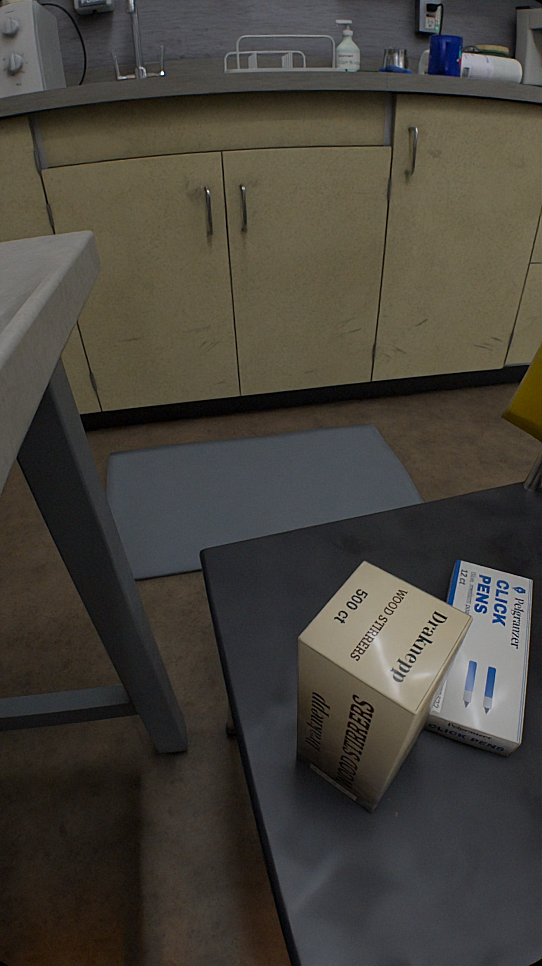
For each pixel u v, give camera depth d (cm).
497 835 26.9
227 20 127.2
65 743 74.5
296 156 105.6
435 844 26.9
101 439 146.2
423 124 104.6
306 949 22.8
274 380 141.9
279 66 136.5
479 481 123.9
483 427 144.1
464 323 140.1
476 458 131.8
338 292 128.3
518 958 20.8
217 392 141.2
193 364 134.4
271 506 117.3
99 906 56.2
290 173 107.8
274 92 98.0
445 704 31.5
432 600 23.4
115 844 62.7
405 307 134.1
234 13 126.1
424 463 130.8
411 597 23.6
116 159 109.8
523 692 31.8
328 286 126.8
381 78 95.0
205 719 77.7
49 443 34.6
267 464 130.8
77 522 39.7
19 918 53.9
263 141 104.2
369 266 125.1
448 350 145.2
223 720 77.5
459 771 30.3
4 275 24.1
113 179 102.4
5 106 86.6
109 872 59.7
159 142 100.8
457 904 24.1
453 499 51.9
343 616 22.9
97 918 54.9
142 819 65.5
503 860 25.7
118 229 109.4
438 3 125.7
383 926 23.5
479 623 36.5
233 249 116.9
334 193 112.2
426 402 157.0
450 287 132.3
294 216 114.2
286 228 115.7
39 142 96.2
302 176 108.6
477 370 151.5
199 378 137.4
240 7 125.2
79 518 39.4
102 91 88.7
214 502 119.4
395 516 50.1
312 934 23.4
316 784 30.2
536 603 40.7
